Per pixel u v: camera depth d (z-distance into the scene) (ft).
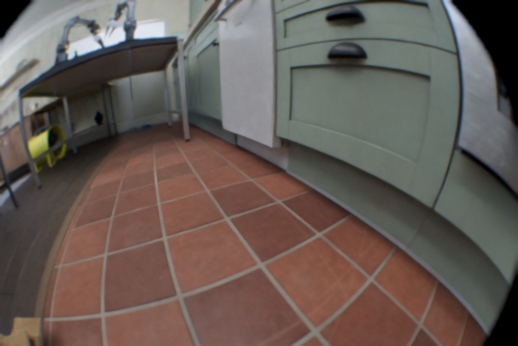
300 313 0.743
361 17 0.539
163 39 2.279
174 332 0.651
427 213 0.753
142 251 1.108
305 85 1.280
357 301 0.730
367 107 0.876
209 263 1.050
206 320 0.726
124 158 3.087
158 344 0.579
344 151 1.148
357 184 1.314
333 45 0.847
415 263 0.824
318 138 1.340
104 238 1.186
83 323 0.544
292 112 1.542
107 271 0.916
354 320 0.637
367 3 0.418
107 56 2.000
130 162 2.822
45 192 2.000
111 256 1.034
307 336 0.626
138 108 6.821
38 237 1.039
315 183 1.789
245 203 1.618
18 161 3.246
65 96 3.278
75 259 0.941
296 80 1.343
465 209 0.378
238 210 1.528
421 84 0.468
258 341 0.628
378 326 0.559
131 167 2.584
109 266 0.955
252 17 1.340
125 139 5.079
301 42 1.069
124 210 1.542
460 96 0.264
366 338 0.526
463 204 0.391
